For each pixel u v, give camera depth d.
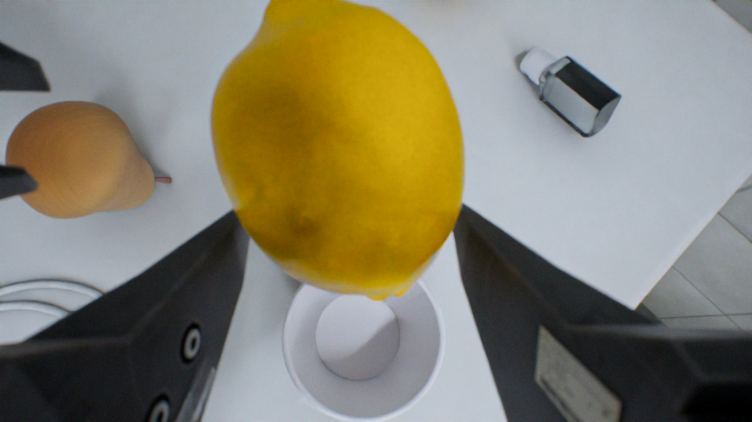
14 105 0.361
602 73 0.413
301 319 0.276
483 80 0.401
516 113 0.396
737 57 0.429
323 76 0.083
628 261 0.371
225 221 0.112
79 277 0.334
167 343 0.083
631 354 0.061
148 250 0.342
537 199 0.378
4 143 0.353
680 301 1.033
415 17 0.411
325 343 0.327
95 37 0.381
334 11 0.091
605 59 0.417
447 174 0.097
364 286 0.103
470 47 0.408
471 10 0.418
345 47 0.085
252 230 0.100
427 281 0.354
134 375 0.074
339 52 0.085
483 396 0.336
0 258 0.332
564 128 0.396
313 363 0.295
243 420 0.319
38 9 0.383
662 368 0.055
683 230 0.382
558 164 0.387
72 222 0.343
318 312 0.320
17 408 0.051
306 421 0.322
